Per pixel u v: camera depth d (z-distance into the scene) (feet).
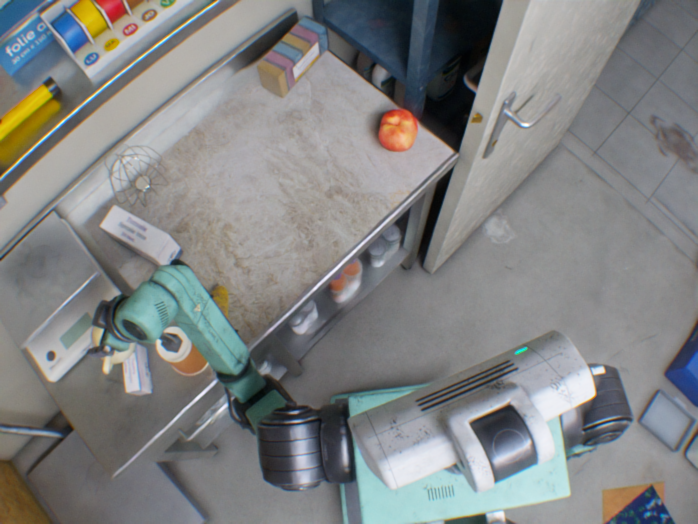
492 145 3.859
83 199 3.946
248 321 3.602
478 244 6.730
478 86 3.532
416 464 1.402
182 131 4.123
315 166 3.971
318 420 2.159
